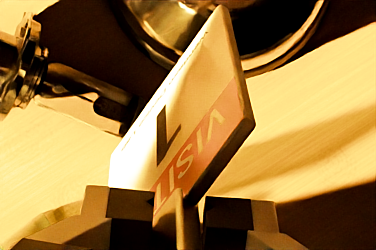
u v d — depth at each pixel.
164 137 0.268
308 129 0.407
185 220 0.215
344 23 0.407
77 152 0.404
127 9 0.375
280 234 0.210
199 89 0.264
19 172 0.404
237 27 0.362
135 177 0.272
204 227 0.218
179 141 0.253
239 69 0.248
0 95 0.378
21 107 0.382
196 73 0.276
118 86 0.405
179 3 0.360
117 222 0.211
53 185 0.404
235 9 0.359
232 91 0.236
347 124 0.407
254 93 0.406
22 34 0.394
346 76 0.407
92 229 0.204
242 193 0.406
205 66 0.272
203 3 0.358
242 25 0.362
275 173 0.407
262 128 0.406
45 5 0.404
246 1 0.358
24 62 0.365
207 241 0.212
